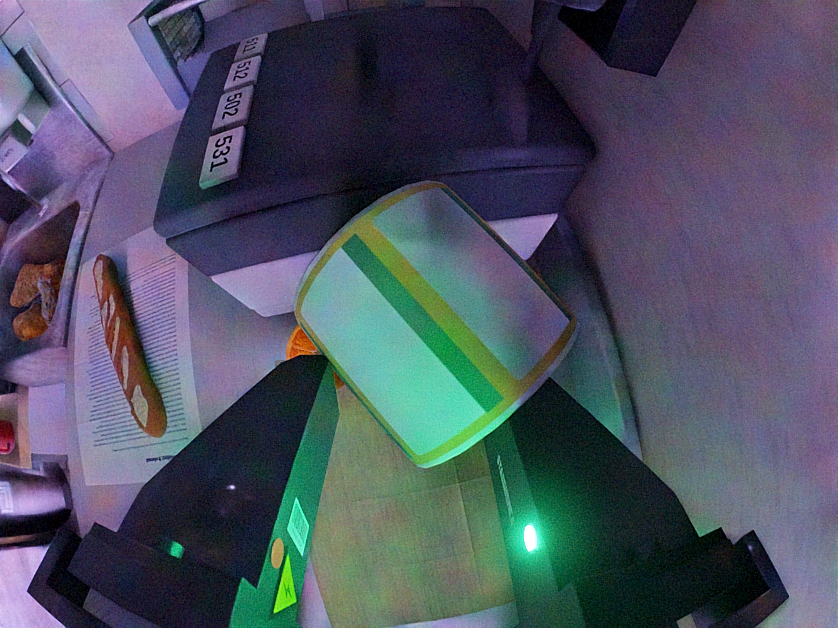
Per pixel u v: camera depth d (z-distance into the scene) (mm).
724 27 65
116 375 264
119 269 304
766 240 89
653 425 190
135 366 246
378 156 139
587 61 173
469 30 182
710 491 128
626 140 168
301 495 65
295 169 138
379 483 240
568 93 210
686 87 106
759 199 88
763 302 97
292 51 174
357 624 196
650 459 192
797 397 76
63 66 198
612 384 211
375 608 203
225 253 170
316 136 144
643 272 187
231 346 278
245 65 164
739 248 107
